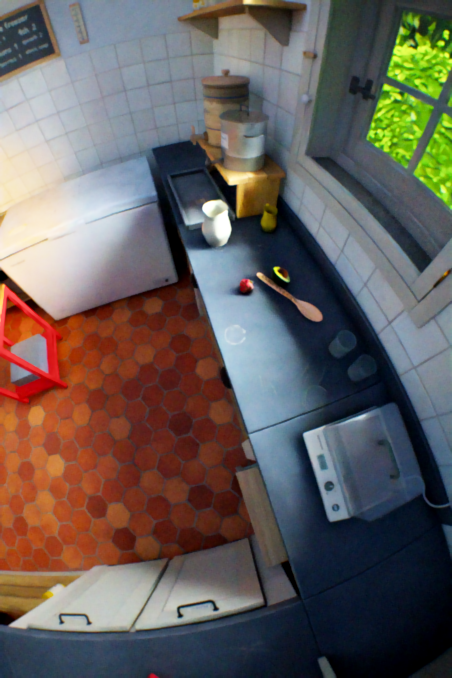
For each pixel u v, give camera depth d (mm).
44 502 1308
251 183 923
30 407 1603
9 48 616
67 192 1343
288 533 558
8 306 1776
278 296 881
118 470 1414
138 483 1378
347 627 410
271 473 634
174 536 1234
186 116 1370
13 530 1205
